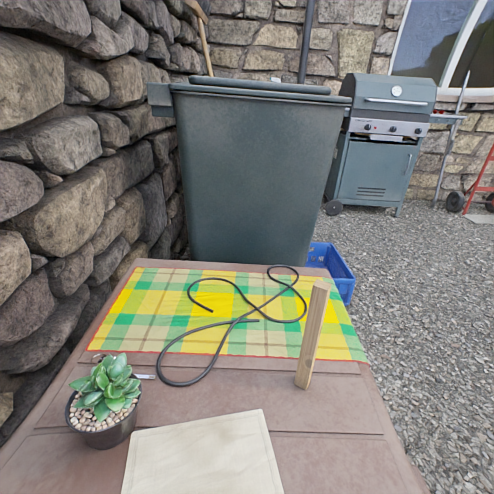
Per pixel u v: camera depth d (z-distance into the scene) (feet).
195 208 3.151
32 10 1.844
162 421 1.444
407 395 3.760
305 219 3.273
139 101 3.601
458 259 7.038
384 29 8.615
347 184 8.613
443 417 3.561
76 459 1.293
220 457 1.321
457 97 9.260
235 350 1.850
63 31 2.059
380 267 6.466
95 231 2.596
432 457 3.174
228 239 3.358
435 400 3.745
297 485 1.256
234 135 2.800
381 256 6.924
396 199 8.846
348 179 8.546
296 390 1.644
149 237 4.197
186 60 6.152
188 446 1.350
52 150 2.032
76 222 2.254
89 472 1.256
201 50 7.519
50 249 2.054
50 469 1.271
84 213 2.343
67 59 2.396
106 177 2.943
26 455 1.315
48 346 2.077
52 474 1.258
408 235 8.068
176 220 5.700
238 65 8.956
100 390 1.252
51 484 1.235
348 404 1.594
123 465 1.277
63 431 1.391
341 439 1.432
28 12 1.821
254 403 1.560
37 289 2.033
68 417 1.247
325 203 9.818
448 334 4.796
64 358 2.333
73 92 2.358
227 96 2.600
